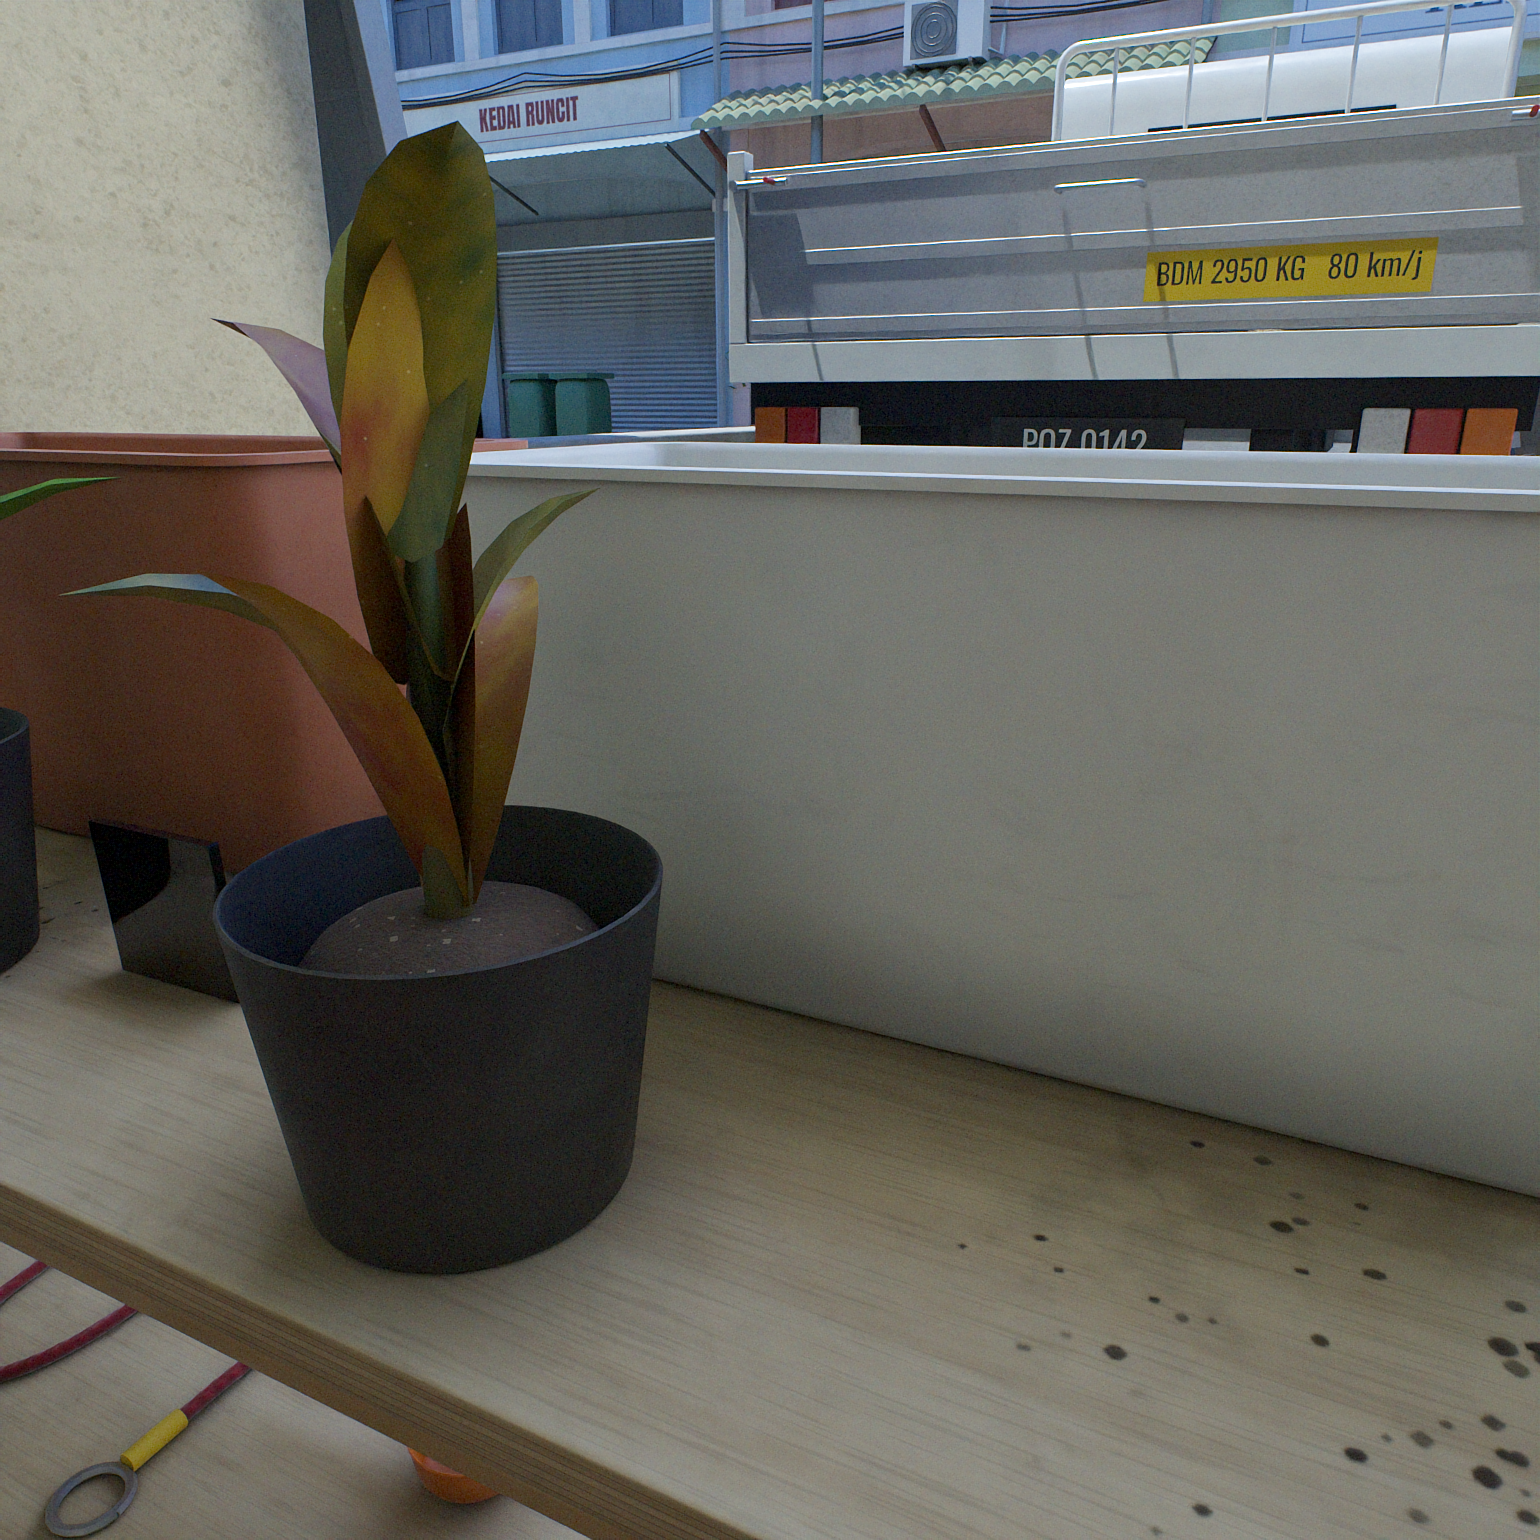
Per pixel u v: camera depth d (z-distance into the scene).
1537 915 0.309
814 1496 0.247
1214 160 2.178
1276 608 0.312
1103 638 0.336
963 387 2.547
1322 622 0.308
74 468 0.515
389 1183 0.295
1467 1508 0.244
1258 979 0.349
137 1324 0.742
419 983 0.268
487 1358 0.283
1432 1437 0.261
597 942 0.290
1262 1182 0.345
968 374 2.486
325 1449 0.654
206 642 0.514
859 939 0.410
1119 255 2.294
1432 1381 0.275
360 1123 0.287
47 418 1.041
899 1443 0.259
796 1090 0.392
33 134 0.997
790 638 0.382
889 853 0.393
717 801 0.418
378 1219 0.301
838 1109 0.381
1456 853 0.313
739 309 2.676
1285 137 2.115
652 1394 0.272
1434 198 2.045
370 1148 0.290
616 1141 0.328
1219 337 2.253
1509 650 0.291
